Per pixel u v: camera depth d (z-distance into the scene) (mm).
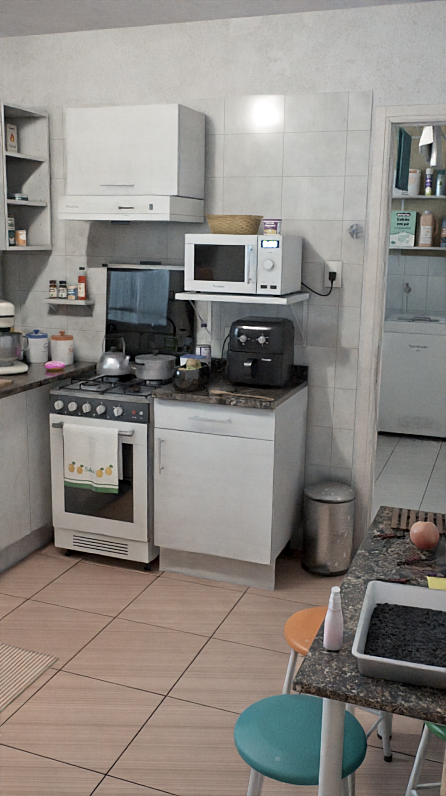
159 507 3560
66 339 4046
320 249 3639
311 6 3385
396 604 1739
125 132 3523
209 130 3722
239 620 3226
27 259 4217
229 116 3675
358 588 1842
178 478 3496
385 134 3439
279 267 3338
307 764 1664
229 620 3224
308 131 3558
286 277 3420
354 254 3587
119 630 3126
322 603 3389
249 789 1729
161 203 3429
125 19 3643
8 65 4046
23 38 3987
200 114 3656
